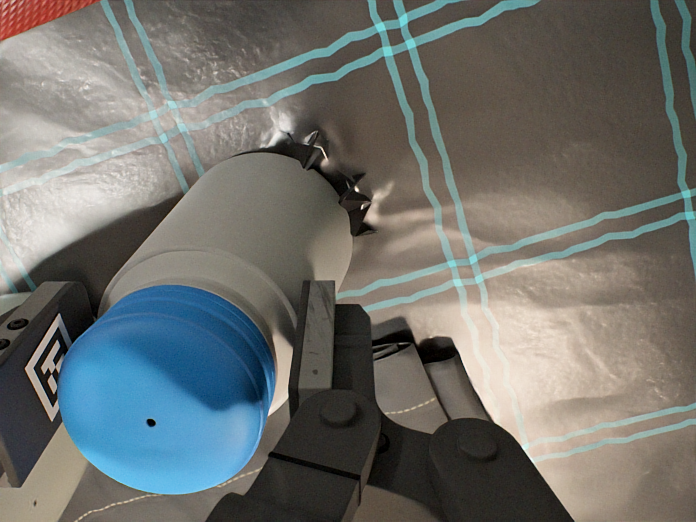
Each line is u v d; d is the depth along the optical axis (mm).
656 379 212
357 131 186
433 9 174
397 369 202
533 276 201
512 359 212
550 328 207
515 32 175
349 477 69
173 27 180
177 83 185
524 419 221
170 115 189
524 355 212
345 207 191
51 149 195
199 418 97
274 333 119
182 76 184
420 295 206
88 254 208
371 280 205
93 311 215
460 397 206
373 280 205
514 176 190
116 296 120
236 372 96
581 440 223
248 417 98
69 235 205
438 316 208
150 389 96
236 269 117
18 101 190
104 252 207
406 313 208
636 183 189
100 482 232
